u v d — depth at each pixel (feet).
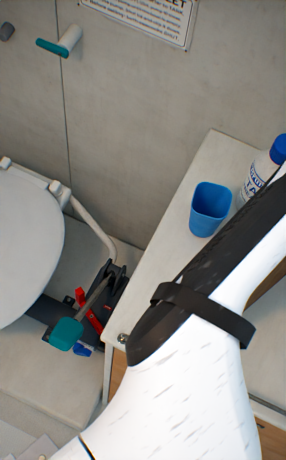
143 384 1.107
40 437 5.432
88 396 5.323
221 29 2.999
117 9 3.194
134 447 1.049
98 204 5.456
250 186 3.214
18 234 4.494
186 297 1.120
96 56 3.627
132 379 1.142
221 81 3.325
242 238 1.156
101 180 5.016
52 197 4.662
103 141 4.454
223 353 1.100
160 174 4.497
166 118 3.853
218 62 3.208
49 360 5.414
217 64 3.225
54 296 5.638
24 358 5.403
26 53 3.926
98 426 1.137
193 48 3.202
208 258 1.164
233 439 1.062
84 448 1.106
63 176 5.278
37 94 4.300
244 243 1.154
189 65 3.329
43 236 4.510
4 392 5.498
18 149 5.215
